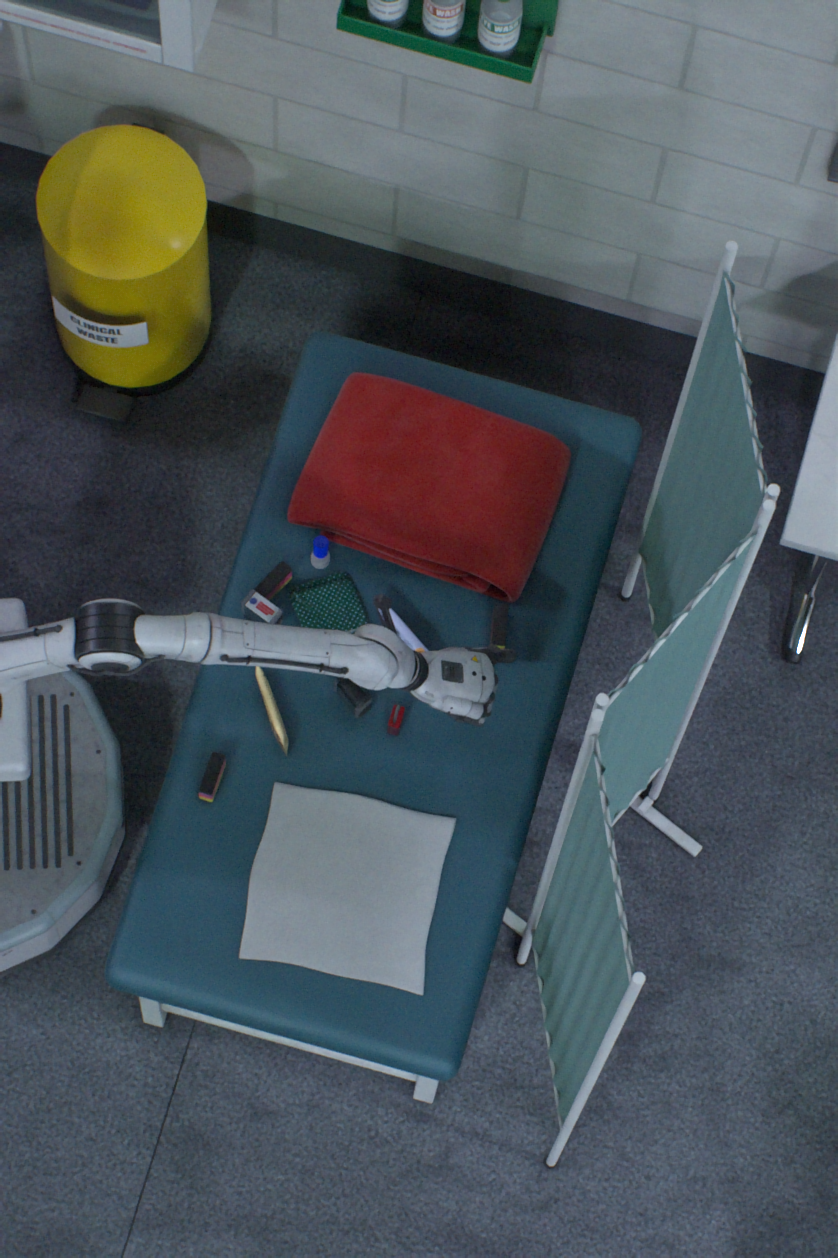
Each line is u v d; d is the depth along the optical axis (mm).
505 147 6164
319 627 5992
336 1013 5826
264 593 5953
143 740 6587
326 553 5973
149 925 5843
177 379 6752
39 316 6796
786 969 6557
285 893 5870
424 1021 5833
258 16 5943
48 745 6302
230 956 5839
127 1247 6335
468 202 6420
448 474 6002
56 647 5435
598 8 5600
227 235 6858
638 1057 6493
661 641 5042
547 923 5973
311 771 5933
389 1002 5838
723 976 6545
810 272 6313
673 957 6548
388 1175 6402
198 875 5872
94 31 5655
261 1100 6422
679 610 6073
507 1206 6403
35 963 6460
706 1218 6423
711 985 6539
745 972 6550
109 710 6597
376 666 5528
